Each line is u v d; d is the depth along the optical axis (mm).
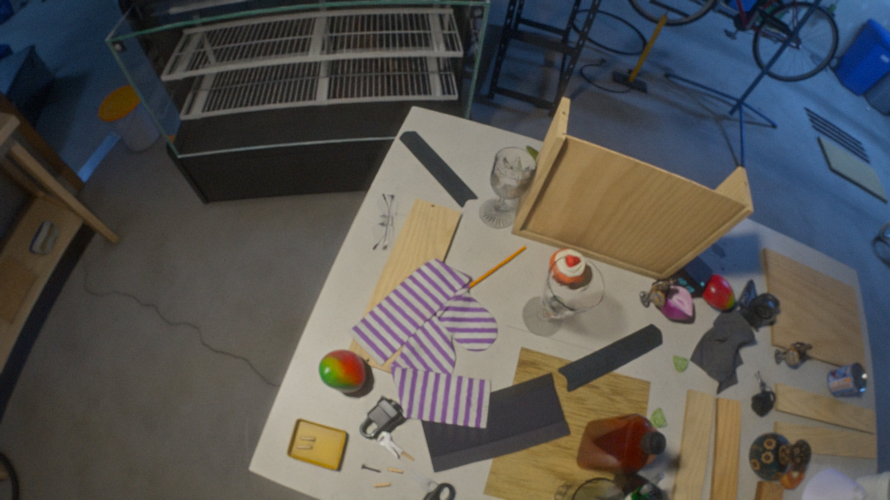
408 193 839
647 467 617
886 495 471
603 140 2088
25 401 1179
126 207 1660
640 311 757
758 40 2035
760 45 3135
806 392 681
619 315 750
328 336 688
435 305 713
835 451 616
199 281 1530
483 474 602
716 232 606
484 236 806
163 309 1457
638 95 2334
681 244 674
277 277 1571
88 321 1388
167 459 1198
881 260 1965
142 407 1269
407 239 774
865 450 614
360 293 730
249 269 1576
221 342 1426
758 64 2176
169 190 1722
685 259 696
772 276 815
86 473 1110
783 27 1719
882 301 1798
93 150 1812
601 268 795
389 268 743
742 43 3055
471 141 922
